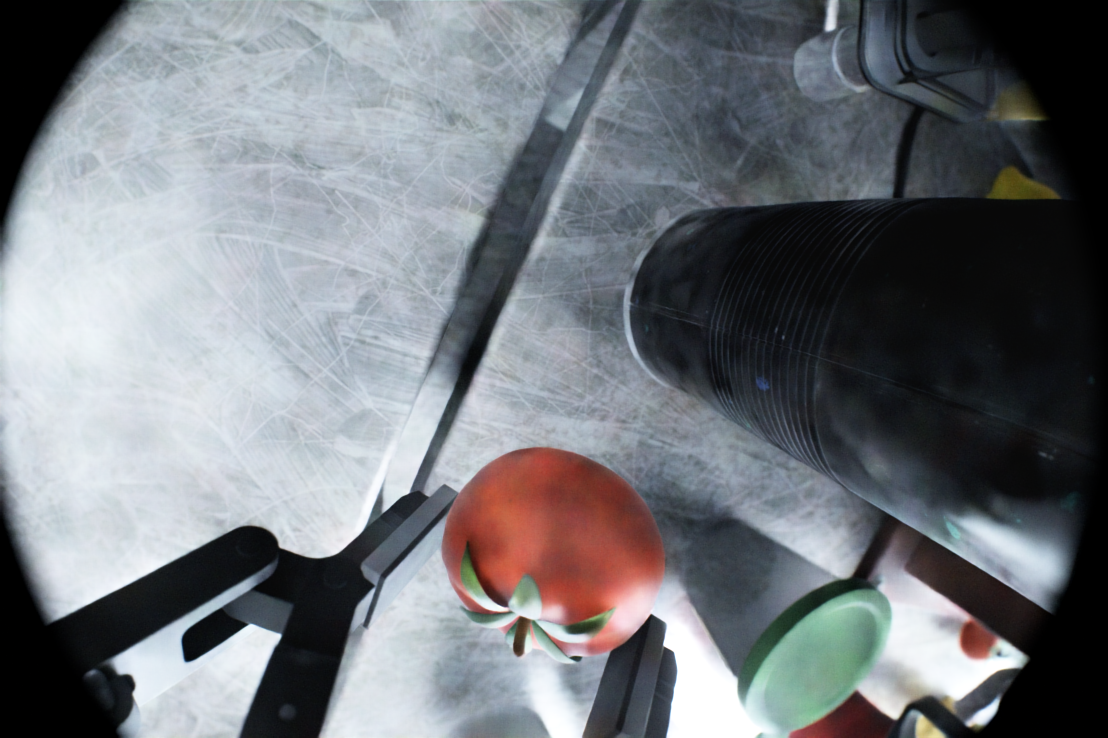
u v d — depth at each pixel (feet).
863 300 0.389
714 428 0.928
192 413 0.666
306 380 0.700
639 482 0.912
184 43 0.543
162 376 0.642
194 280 0.624
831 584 0.720
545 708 1.005
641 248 0.790
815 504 1.065
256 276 0.646
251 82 0.581
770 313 0.489
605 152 0.733
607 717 0.341
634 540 0.353
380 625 0.838
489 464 0.413
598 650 0.372
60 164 0.532
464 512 0.376
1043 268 0.270
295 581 0.327
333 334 0.694
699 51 0.731
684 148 0.766
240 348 0.663
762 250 0.535
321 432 0.724
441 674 0.903
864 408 0.382
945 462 0.317
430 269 0.708
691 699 1.134
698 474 0.946
